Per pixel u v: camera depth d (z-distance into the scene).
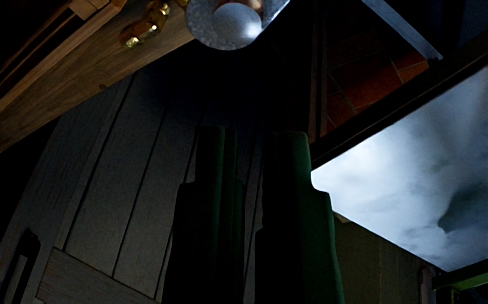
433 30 1.041
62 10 0.391
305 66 0.737
